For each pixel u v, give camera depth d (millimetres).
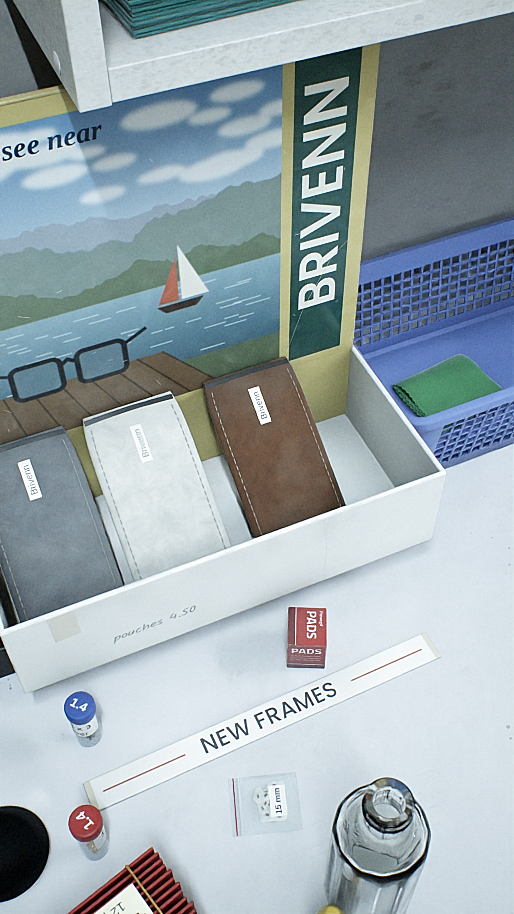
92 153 579
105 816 679
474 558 819
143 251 646
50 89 542
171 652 763
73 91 491
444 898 641
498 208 971
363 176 679
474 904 639
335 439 850
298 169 651
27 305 639
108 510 800
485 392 936
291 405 771
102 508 802
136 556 725
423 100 835
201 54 500
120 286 660
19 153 559
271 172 643
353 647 764
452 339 993
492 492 865
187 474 743
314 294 743
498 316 1016
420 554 822
